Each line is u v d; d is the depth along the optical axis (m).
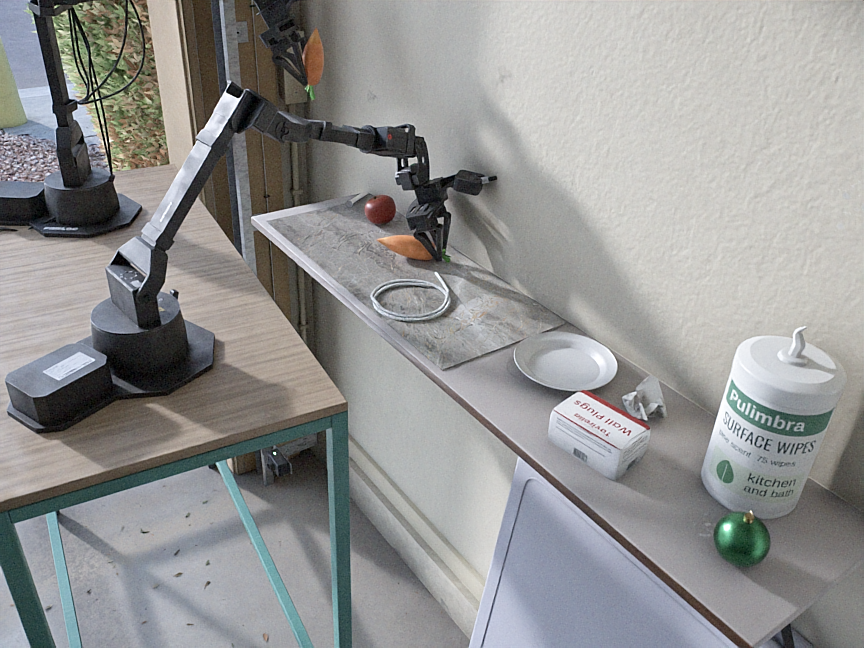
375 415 2.039
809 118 0.868
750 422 0.874
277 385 1.125
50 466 0.963
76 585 1.950
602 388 1.142
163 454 0.990
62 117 1.456
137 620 1.872
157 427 1.034
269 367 1.162
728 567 0.864
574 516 1.289
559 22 1.133
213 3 1.602
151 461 0.985
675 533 0.904
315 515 2.188
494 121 1.315
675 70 0.994
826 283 0.906
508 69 1.250
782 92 0.885
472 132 1.372
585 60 1.113
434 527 1.928
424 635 1.872
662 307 1.122
